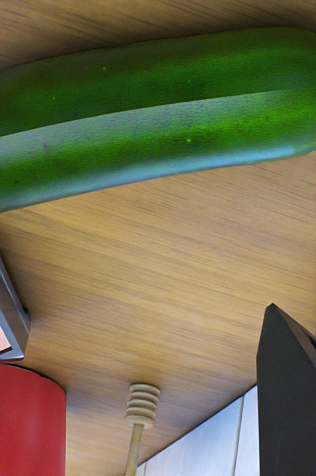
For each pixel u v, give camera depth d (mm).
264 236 336
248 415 464
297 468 71
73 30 250
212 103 216
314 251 339
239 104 213
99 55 236
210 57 218
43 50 260
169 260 365
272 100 210
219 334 423
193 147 226
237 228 334
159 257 364
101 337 451
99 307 418
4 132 232
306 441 74
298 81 208
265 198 312
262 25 236
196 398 511
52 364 499
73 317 434
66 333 454
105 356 474
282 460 75
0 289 379
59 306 425
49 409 505
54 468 489
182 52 224
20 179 240
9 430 478
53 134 231
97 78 229
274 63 209
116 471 707
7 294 391
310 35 215
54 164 236
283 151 222
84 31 250
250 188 308
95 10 241
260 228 331
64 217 347
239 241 342
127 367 483
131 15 241
